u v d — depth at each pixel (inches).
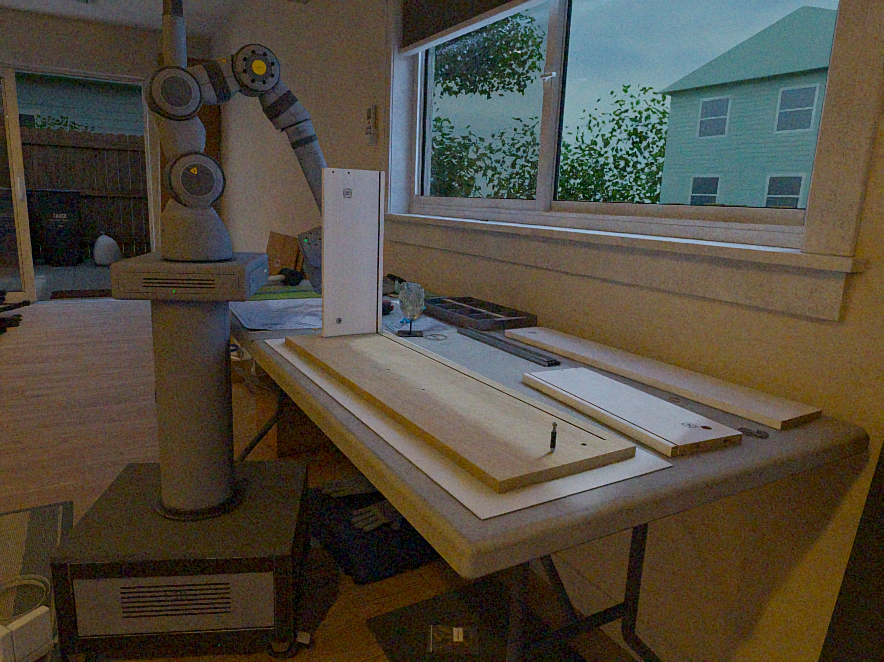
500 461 28.72
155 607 52.03
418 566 70.37
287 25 139.46
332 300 51.90
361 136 106.53
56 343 161.86
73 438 101.76
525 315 65.63
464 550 23.15
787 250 42.90
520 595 36.49
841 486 40.40
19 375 133.74
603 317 58.49
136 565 50.83
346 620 60.90
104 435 103.53
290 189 146.16
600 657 57.28
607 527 26.43
